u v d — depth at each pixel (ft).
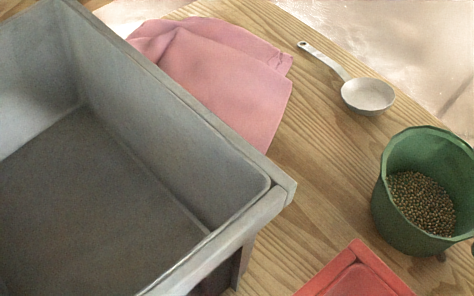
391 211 1.480
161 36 2.069
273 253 1.600
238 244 0.981
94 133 1.896
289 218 1.695
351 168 1.857
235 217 0.967
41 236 1.563
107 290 1.455
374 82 2.104
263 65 2.136
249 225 0.957
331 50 2.348
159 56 2.073
